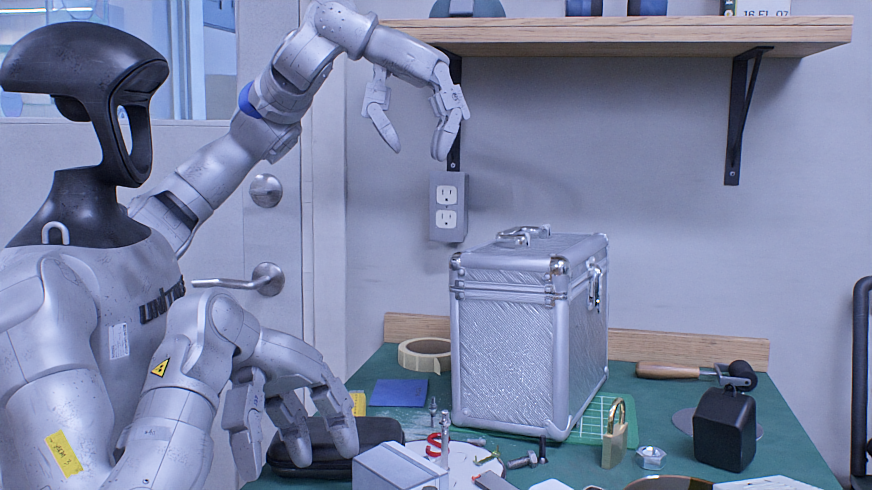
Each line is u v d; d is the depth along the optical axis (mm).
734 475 795
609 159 1165
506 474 792
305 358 680
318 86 773
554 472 798
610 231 1181
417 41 738
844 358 1134
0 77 629
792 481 642
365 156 1248
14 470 627
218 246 1331
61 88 621
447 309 1257
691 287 1167
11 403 501
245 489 749
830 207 1107
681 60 1121
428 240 1246
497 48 1037
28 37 631
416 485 639
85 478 484
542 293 833
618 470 804
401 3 1198
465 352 882
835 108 1086
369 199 1258
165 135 1321
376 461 681
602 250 999
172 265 745
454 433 894
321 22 732
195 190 834
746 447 793
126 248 663
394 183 1244
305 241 1293
